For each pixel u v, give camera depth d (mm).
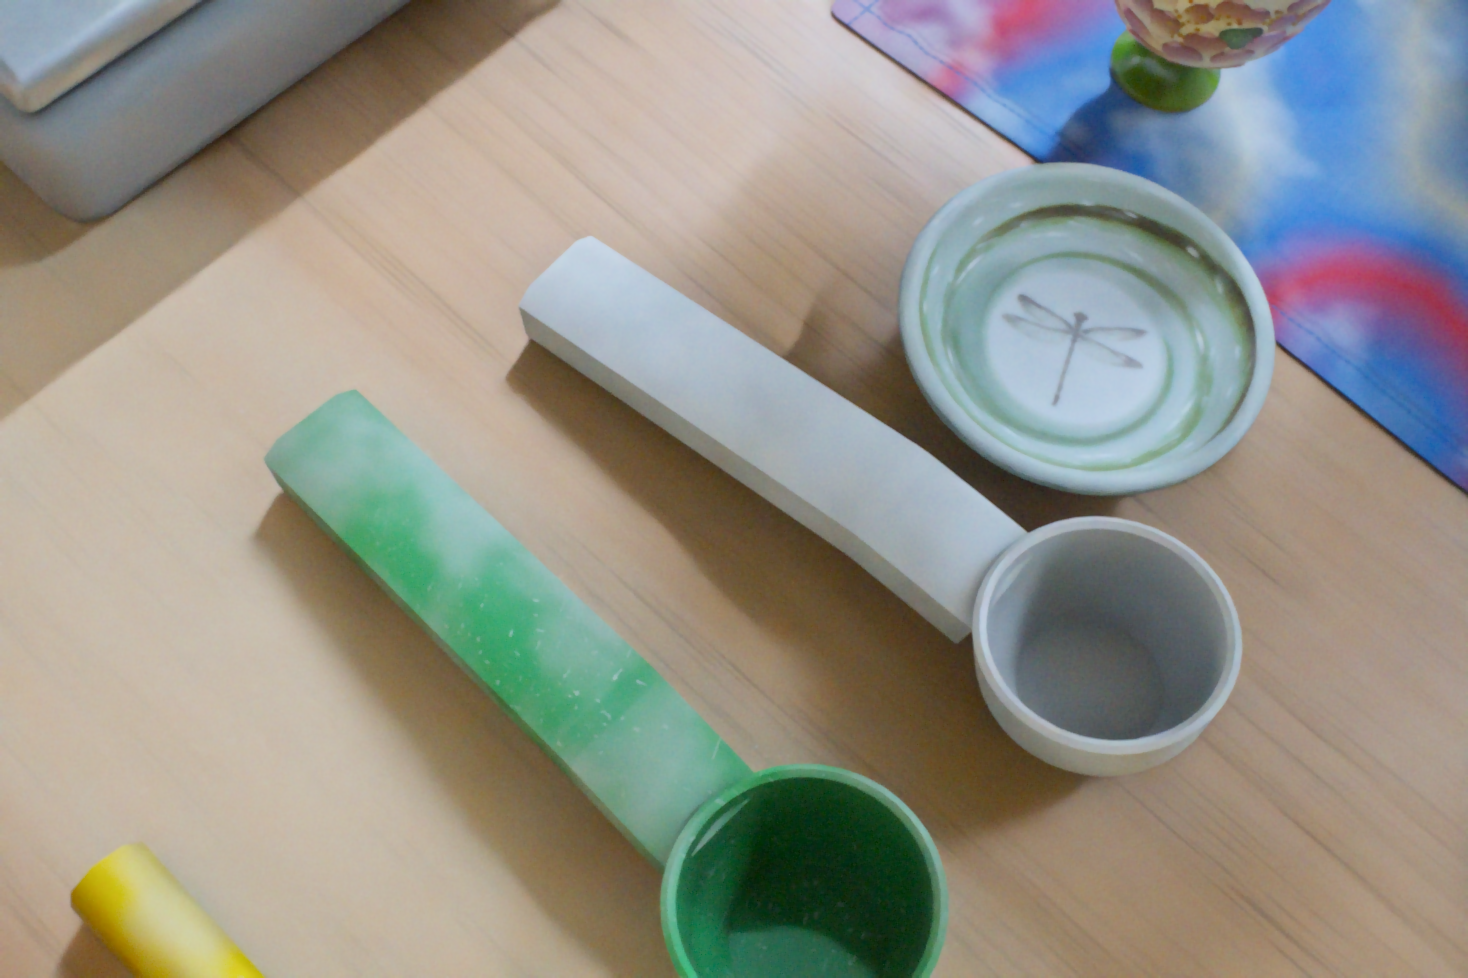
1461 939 338
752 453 348
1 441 363
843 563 365
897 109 424
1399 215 419
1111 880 338
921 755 347
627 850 333
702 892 318
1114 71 430
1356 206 419
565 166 408
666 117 417
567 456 372
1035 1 442
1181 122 427
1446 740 357
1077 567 350
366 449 347
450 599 328
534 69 421
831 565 365
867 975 316
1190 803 347
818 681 353
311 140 406
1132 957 331
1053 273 394
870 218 408
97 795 330
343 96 412
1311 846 344
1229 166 422
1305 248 412
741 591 361
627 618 356
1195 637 340
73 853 325
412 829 332
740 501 370
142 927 303
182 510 359
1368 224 417
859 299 397
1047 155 419
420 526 337
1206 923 336
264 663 345
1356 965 334
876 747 347
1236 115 430
